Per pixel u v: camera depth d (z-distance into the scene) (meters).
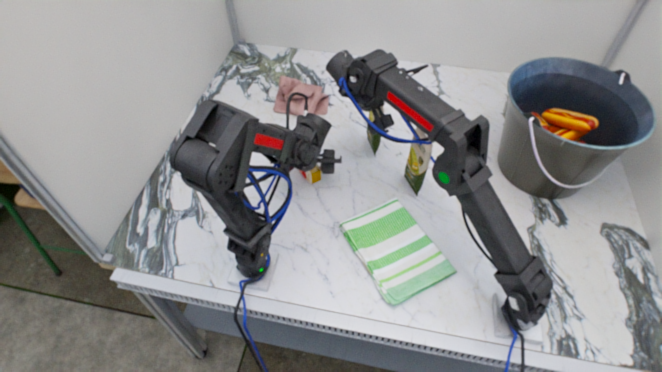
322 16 1.350
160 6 1.012
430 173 1.086
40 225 1.918
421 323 0.832
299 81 1.266
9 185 2.043
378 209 0.984
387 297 0.851
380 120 0.932
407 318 0.839
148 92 1.022
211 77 1.352
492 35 1.276
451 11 1.246
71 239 1.867
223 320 1.380
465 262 0.918
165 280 0.902
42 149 0.731
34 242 1.582
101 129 0.876
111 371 1.500
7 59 0.635
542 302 0.756
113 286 1.718
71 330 1.598
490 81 1.334
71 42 0.756
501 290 0.875
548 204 1.017
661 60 0.992
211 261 0.927
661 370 0.764
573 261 0.916
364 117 0.837
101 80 0.852
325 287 0.884
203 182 0.573
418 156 0.947
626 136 0.936
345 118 1.226
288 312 0.853
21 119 0.678
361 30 1.359
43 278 1.743
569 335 0.811
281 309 0.857
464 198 0.726
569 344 0.800
